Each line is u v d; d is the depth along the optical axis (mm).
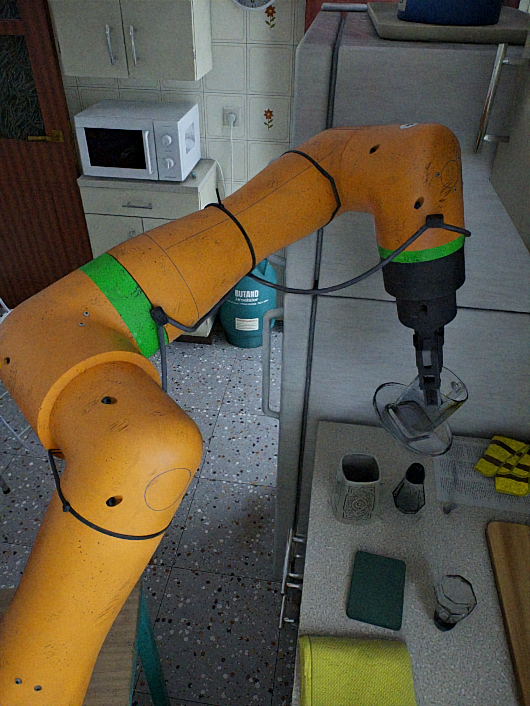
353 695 740
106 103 2395
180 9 1970
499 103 787
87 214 2465
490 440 1142
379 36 859
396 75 784
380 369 1112
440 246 610
